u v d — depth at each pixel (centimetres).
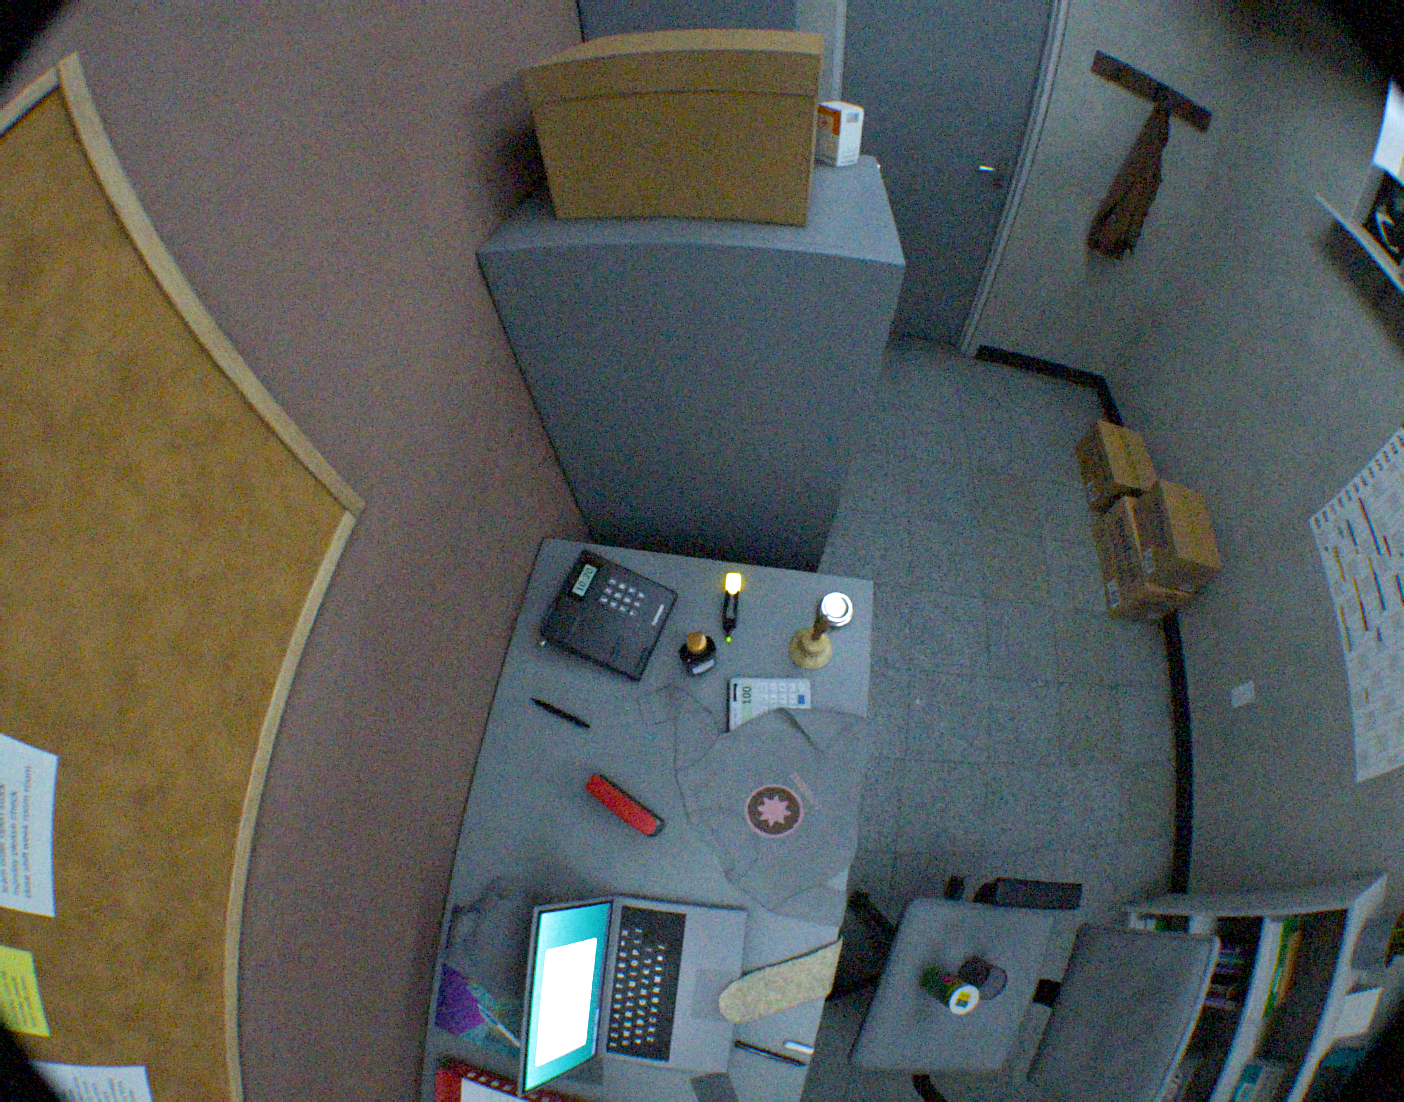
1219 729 113.9
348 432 50.4
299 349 40.2
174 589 28.4
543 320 77.5
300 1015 34.2
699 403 90.0
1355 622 58.1
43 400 13.2
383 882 58.4
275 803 40.4
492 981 65.4
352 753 54.7
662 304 72.0
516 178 71.0
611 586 98.2
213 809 30.5
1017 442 207.8
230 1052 19.4
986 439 209.0
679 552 142.1
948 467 202.3
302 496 43.5
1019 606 171.2
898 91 135.5
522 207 73.0
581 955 62.5
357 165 38.7
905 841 137.3
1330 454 70.6
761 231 62.8
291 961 36.5
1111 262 160.4
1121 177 118.7
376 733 59.9
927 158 158.0
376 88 35.4
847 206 66.9
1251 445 110.7
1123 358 195.8
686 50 42.6
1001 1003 75.3
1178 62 65.9
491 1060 58.6
